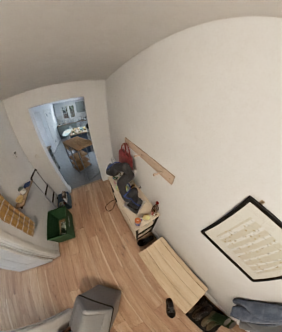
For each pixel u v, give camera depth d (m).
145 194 1.165
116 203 1.895
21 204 0.604
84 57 0.428
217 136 0.317
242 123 0.220
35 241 0.608
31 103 0.751
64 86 0.937
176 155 0.551
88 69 0.680
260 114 0.159
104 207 1.786
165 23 0.172
